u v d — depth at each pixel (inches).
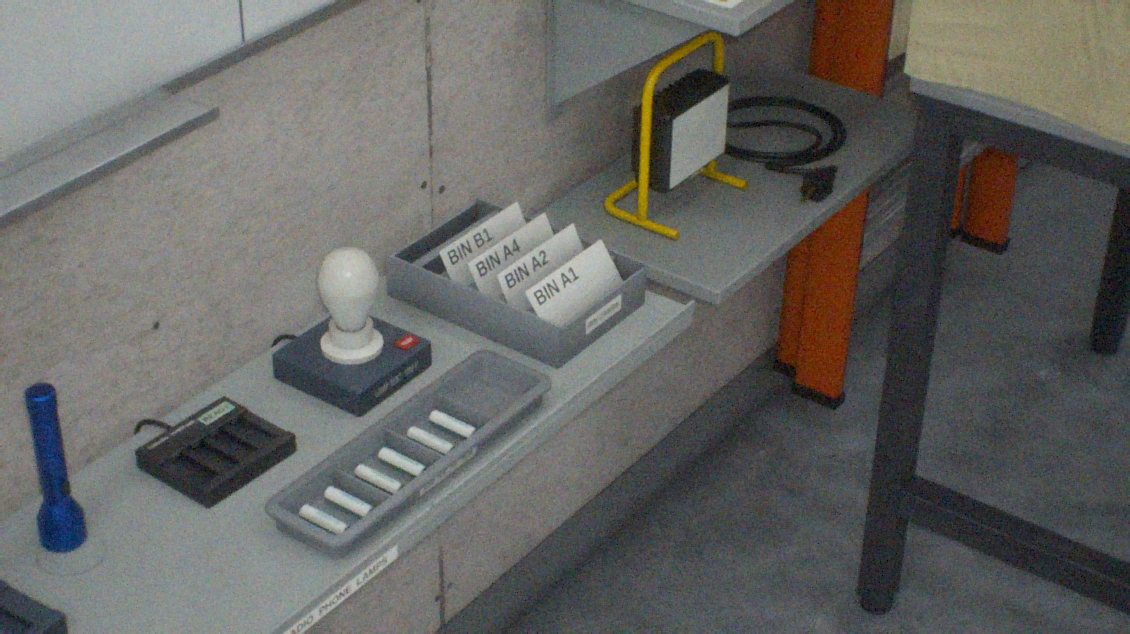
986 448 116.80
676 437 111.64
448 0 79.96
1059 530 110.41
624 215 90.14
